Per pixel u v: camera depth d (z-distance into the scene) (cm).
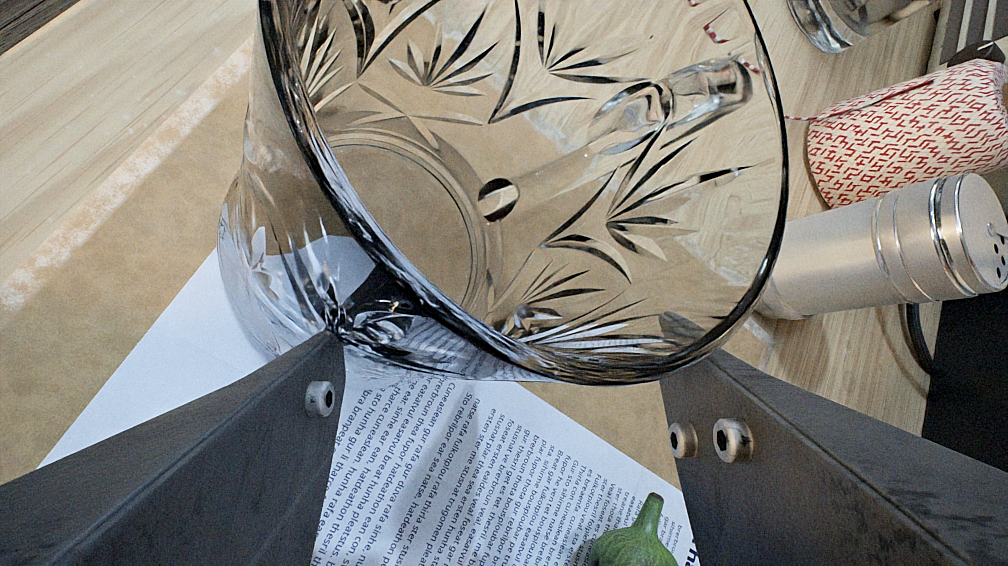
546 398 21.2
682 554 23.3
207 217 16.2
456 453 18.9
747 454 7.0
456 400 19.2
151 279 15.2
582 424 21.9
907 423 34.8
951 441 33.7
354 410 17.4
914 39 45.6
